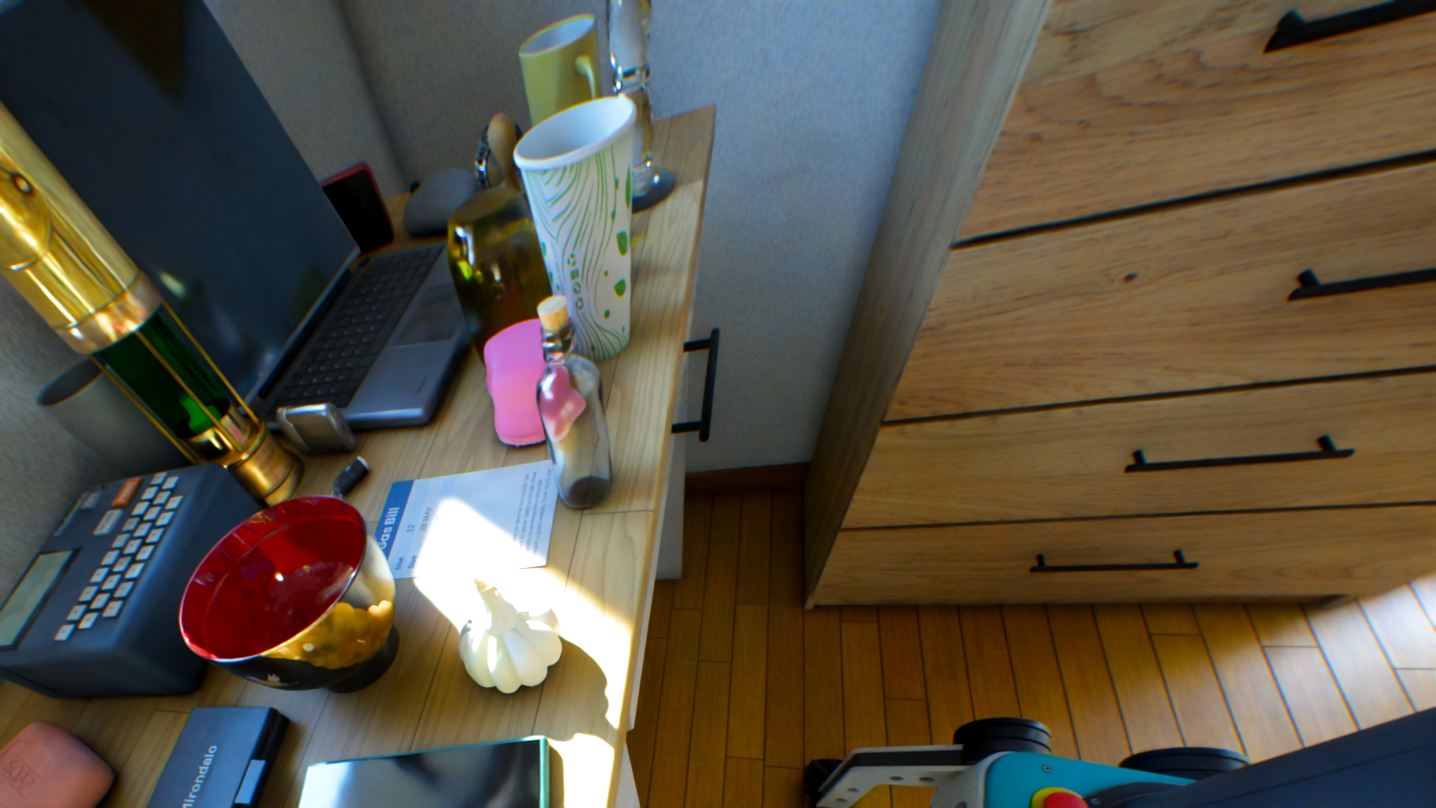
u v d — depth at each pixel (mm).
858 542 827
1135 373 550
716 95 662
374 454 390
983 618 930
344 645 231
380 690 285
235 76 413
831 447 913
